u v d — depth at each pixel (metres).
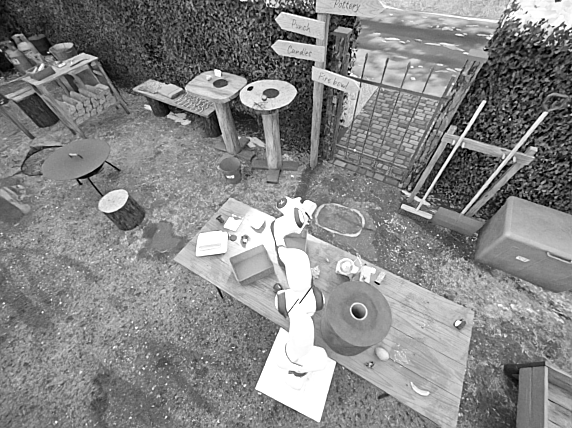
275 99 2.541
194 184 3.319
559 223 2.145
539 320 2.227
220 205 3.098
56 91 4.879
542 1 1.918
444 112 2.289
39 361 2.154
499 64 2.135
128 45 4.025
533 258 2.184
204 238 1.853
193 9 2.909
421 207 2.991
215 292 2.461
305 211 1.381
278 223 1.237
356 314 1.358
